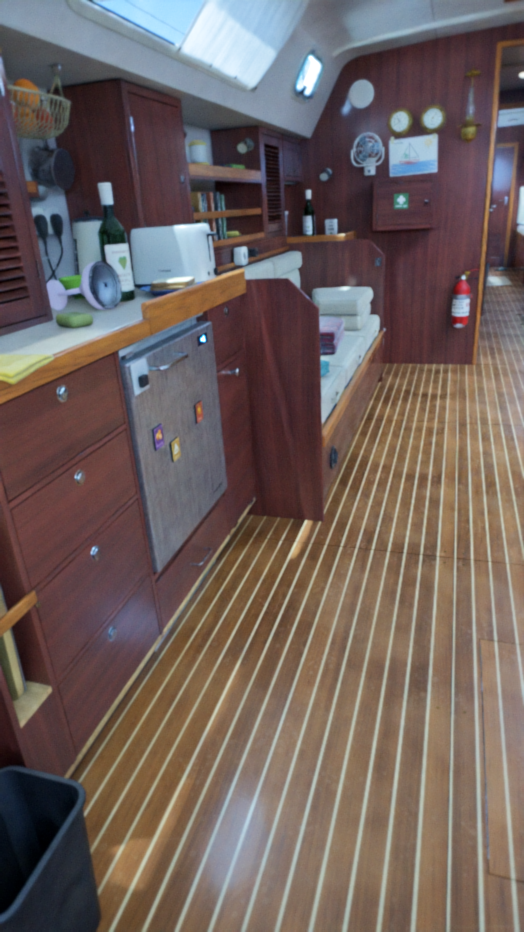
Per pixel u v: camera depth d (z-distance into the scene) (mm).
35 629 1063
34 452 1029
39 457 1042
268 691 1487
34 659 1099
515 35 3388
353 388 2707
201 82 2209
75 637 1184
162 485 1480
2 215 1316
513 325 5347
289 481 2233
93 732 1272
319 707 1429
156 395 1418
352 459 2791
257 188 3237
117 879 1084
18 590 1033
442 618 1702
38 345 1132
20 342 1173
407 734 1340
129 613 1389
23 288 1315
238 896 1044
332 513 2319
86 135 1945
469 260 3938
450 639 1619
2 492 960
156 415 1425
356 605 1782
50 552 1090
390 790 1215
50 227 1932
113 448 1275
